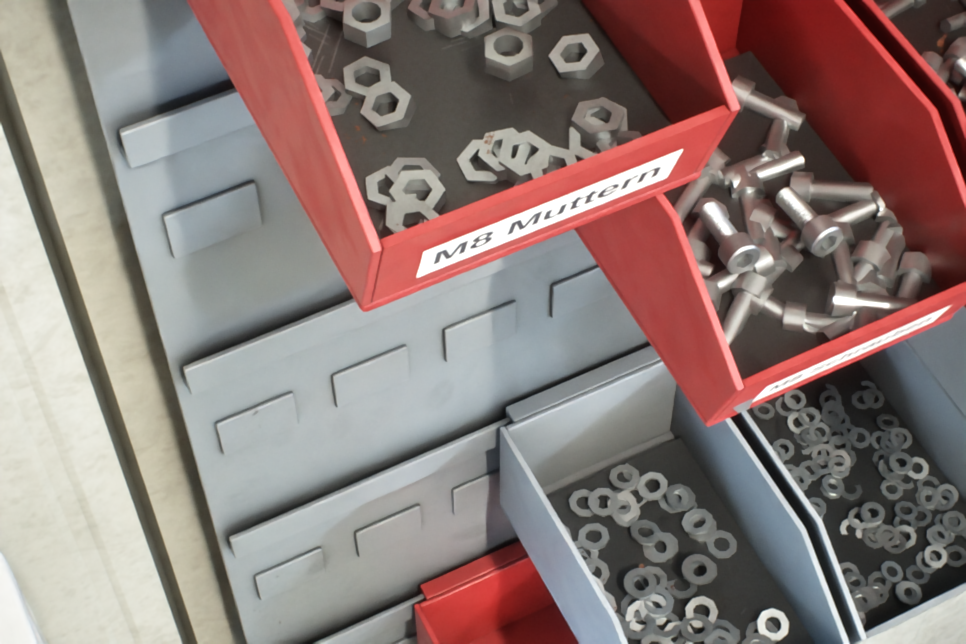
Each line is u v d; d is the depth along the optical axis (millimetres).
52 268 682
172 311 681
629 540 879
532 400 850
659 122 479
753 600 860
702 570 869
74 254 681
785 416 918
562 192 440
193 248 655
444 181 467
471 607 972
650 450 917
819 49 635
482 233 438
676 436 918
